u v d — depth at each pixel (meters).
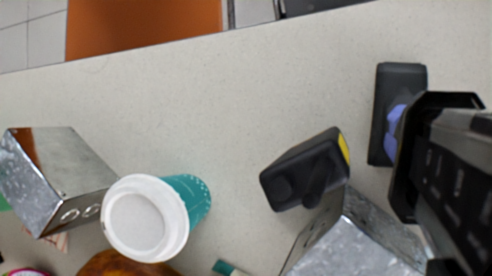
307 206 0.125
